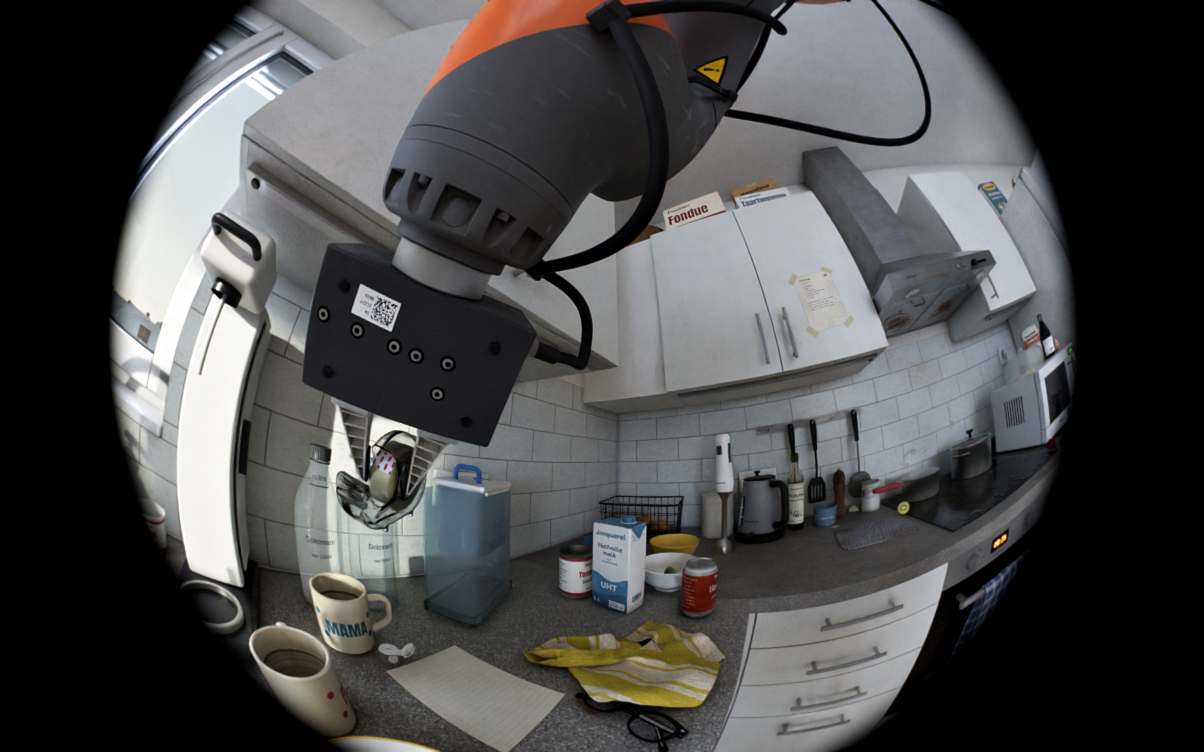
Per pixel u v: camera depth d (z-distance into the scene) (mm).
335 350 95
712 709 78
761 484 698
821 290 707
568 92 78
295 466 249
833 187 845
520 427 774
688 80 112
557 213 113
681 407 1166
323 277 84
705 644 206
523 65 67
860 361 605
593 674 160
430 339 115
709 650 192
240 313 153
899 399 624
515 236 104
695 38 103
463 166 79
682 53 121
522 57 65
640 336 1055
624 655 196
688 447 1080
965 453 250
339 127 160
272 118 78
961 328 420
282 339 277
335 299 89
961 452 275
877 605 155
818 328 681
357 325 97
